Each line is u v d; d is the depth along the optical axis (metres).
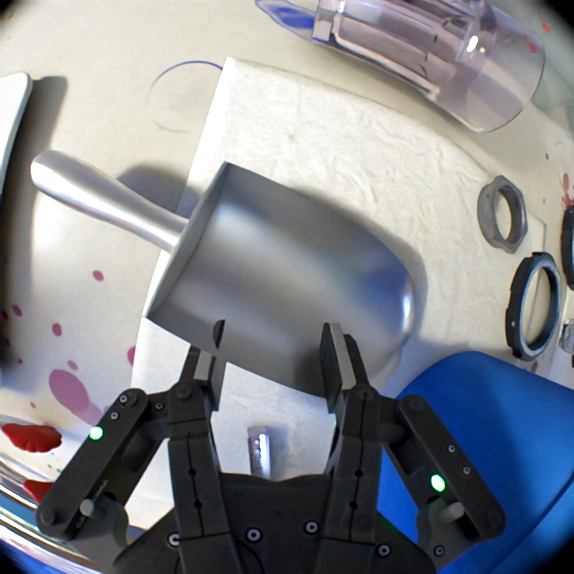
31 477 0.124
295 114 0.130
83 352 0.126
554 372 0.194
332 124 0.134
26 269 0.116
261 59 0.125
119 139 0.119
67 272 0.121
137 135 0.120
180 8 0.112
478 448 0.086
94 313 0.126
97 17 0.102
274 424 0.146
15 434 0.102
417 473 0.068
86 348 0.126
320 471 0.154
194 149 0.126
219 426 0.141
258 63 0.124
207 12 0.115
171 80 0.119
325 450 0.153
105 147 0.118
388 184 0.142
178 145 0.124
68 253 0.120
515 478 0.061
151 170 0.124
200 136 0.126
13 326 0.117
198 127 0.125
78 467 0.052
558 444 0.057
